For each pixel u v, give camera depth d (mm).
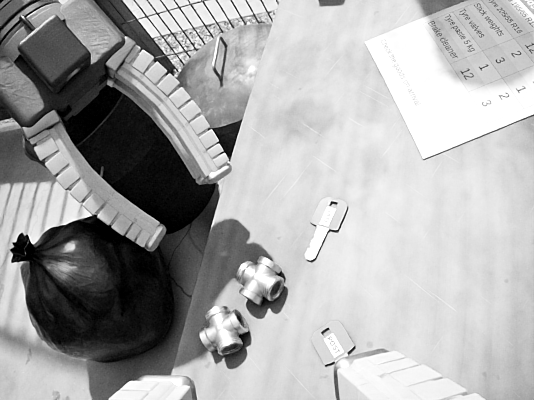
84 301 1047
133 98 323
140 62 291
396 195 331
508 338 252
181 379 130
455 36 382
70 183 274
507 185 299
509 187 298
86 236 1114
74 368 1341
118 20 1602
